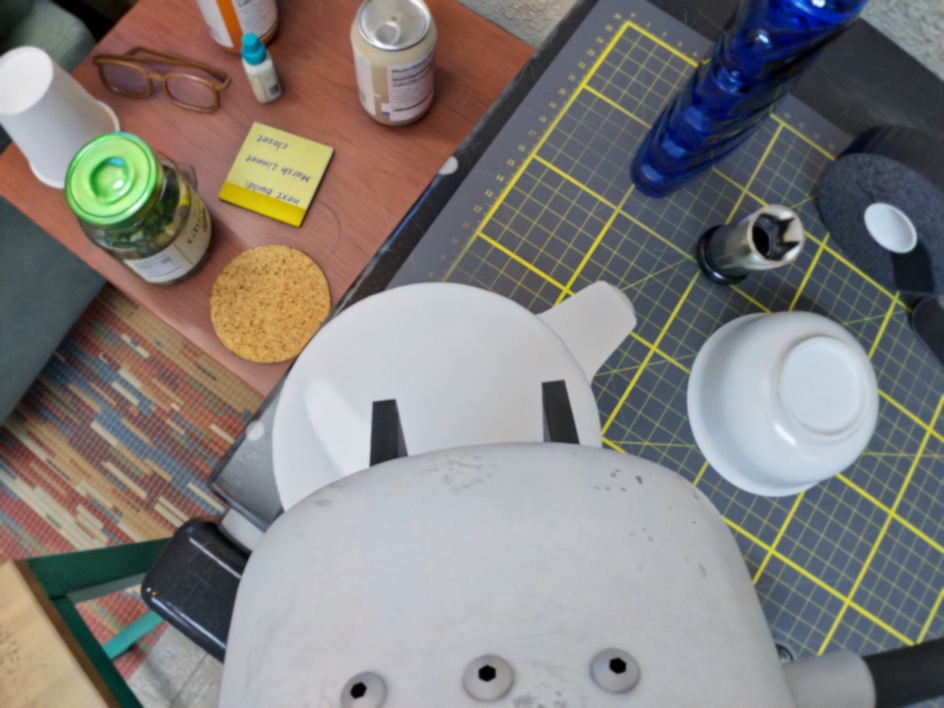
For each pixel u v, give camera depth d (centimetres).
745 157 37.3
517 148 36.5
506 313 20.5
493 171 36.2
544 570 8.1
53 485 111.4
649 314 35.4
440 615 7.7
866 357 31.3
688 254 36.1
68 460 112.3
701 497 10.1
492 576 8.0
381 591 8.2
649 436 34.3
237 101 64.0
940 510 34.6
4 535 109.2
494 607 7.7
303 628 8.2
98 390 114.7
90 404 114.2
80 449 112.8
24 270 82.1
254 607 9.1
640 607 7.8
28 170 61.6
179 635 109.2
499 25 72.3
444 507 8.9
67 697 32.1
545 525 8.6
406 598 8.0
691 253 36.1
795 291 36.1
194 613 32.1
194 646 109.0
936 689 8.5
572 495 9.0
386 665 7.4
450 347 20.1
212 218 61.9
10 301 82.9
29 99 51.6
